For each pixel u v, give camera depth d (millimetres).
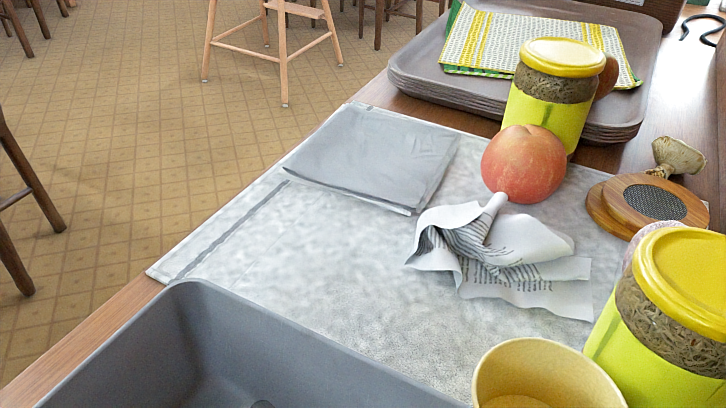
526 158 490
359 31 3131
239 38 3109
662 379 297
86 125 2289
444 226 448
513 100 558
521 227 450
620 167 605
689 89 772
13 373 1340
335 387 303
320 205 526
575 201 545
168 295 311
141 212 1848
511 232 451
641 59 795
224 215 509
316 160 569
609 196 522
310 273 453
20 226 1771
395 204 518
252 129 2309
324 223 505
